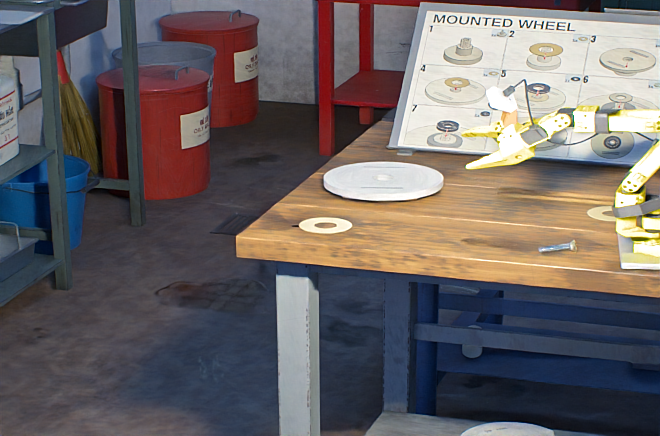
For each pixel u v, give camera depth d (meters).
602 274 2.586
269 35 6.145
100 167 5.418
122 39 4.753
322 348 4.150
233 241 4.858
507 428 3.380
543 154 3.080
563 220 2.799
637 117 2.551
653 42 3.092
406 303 3.380
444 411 3.819
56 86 4.292
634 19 3.113
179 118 5.115
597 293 2.660
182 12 6.201
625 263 2.580
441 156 3.129
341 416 3.797
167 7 6.176
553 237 2.723
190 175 5.207
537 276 2.616
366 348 4.149
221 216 5.059
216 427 3.747
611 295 2.655
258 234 2.741
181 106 5.104
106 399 3.882
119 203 5.174
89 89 5.696
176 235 4.906
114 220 5.029
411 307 3.387
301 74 6.171
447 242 2.703
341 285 4.538
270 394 3.906
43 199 4.659
